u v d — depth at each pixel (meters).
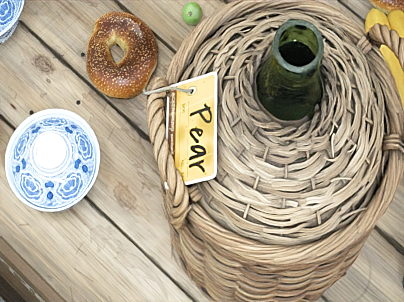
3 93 1.122
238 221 0.786
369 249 1.063
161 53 1.147
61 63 1.139
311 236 0.787
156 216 1.071
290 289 0.866
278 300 0.896
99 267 1.048
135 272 1.047
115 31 1.132
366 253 1.062
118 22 1.133
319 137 0.770
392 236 1.070
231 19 0.866
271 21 0.832
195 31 0.856
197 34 0.854
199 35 0.854
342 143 0.783
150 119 0.778
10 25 1.081
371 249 1.064
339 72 0.801
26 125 1.042
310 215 0.781
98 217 1.069
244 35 0.827
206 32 0.857
